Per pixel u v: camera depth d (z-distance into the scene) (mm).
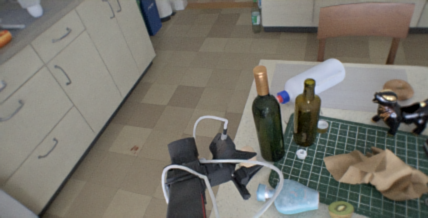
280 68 1114
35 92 1504
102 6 1899
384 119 790
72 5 1646
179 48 2803
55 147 1660
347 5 1217
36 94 1511
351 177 722
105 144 2044
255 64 2414
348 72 1032
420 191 649
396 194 658
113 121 2205
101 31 1914
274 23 2579
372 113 884
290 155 822
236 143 890
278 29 2687
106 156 1961
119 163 1898
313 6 2363
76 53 1734
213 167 605
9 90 1374
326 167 771
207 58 2599
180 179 477
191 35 2945
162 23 3251
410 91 886
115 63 2082
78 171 1908
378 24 1229
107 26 1963
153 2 2954
